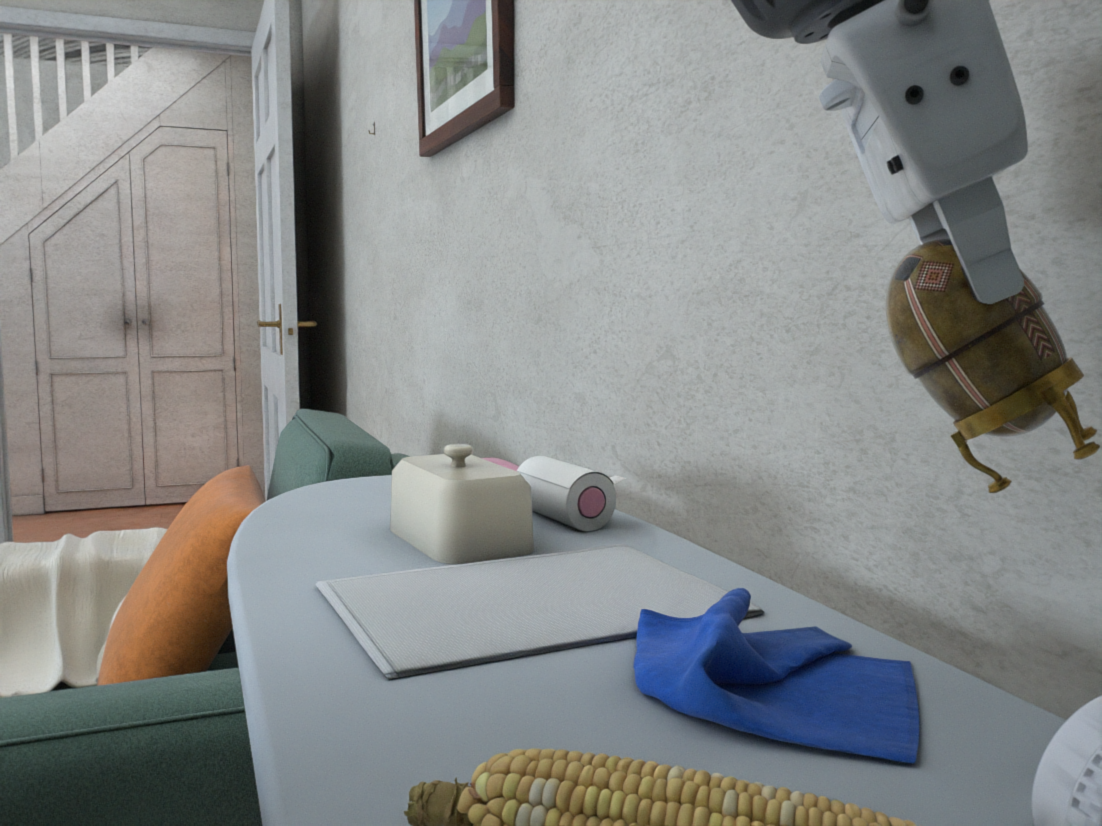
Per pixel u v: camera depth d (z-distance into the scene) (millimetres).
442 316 1776
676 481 943
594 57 1090
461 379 1669
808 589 747
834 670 504
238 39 3470
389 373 2262
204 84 4900
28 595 1643
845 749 411
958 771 400
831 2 393
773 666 492
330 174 3026
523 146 1325
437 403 1837
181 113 4876
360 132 2502
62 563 1661
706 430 885
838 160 693
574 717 451
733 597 529
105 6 3316
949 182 328
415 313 1983
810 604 622
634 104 999
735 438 838
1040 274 534
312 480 1343
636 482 1028
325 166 3123
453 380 1720
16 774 1045
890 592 659
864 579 684
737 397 833
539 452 1310
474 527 717
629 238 1022
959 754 415
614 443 1078
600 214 1090
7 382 4723
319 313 3397
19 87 5366
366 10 2362
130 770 1085
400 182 2071
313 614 598
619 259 1047
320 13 3099
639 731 436
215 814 1122
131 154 4813
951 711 459
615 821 294
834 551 714
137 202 4847
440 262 1775
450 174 1687
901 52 326
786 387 764
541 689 483
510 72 1346
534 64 1272
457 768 401
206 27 3427
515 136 1355
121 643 1339
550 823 296
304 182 3620
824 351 717
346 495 967
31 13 3226
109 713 1103
